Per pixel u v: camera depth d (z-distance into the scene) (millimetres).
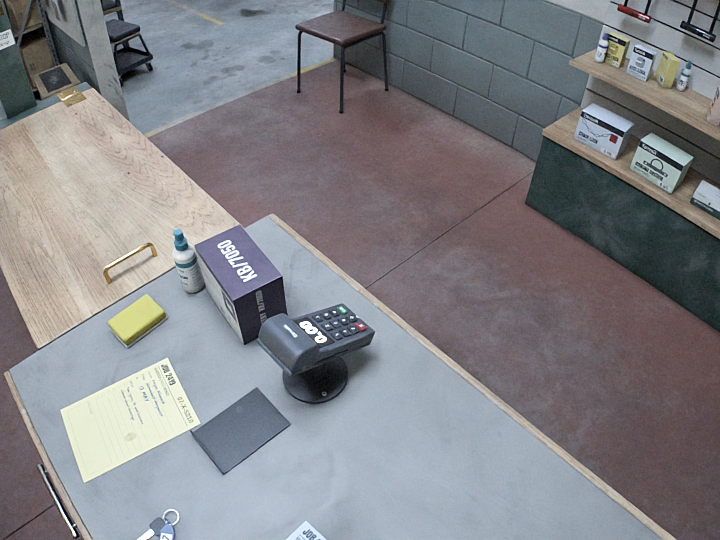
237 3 4640
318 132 3042
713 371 1979
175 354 883
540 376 1959
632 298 2248
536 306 2197
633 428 1804
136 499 702
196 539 671
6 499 1494
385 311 969
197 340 905
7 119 1440
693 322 2161
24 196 1167
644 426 1809
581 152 2242
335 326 815
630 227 2249
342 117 3168
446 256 2380
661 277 2243
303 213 2543
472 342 2060
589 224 2419
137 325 891
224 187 2665
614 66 2095
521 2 2455
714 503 1586
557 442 1769
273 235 1094
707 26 1829
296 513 709
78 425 773
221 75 3547
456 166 2859
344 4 3191
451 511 719
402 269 2314
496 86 2864
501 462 773
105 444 756
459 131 3112
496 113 2967
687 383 1940
